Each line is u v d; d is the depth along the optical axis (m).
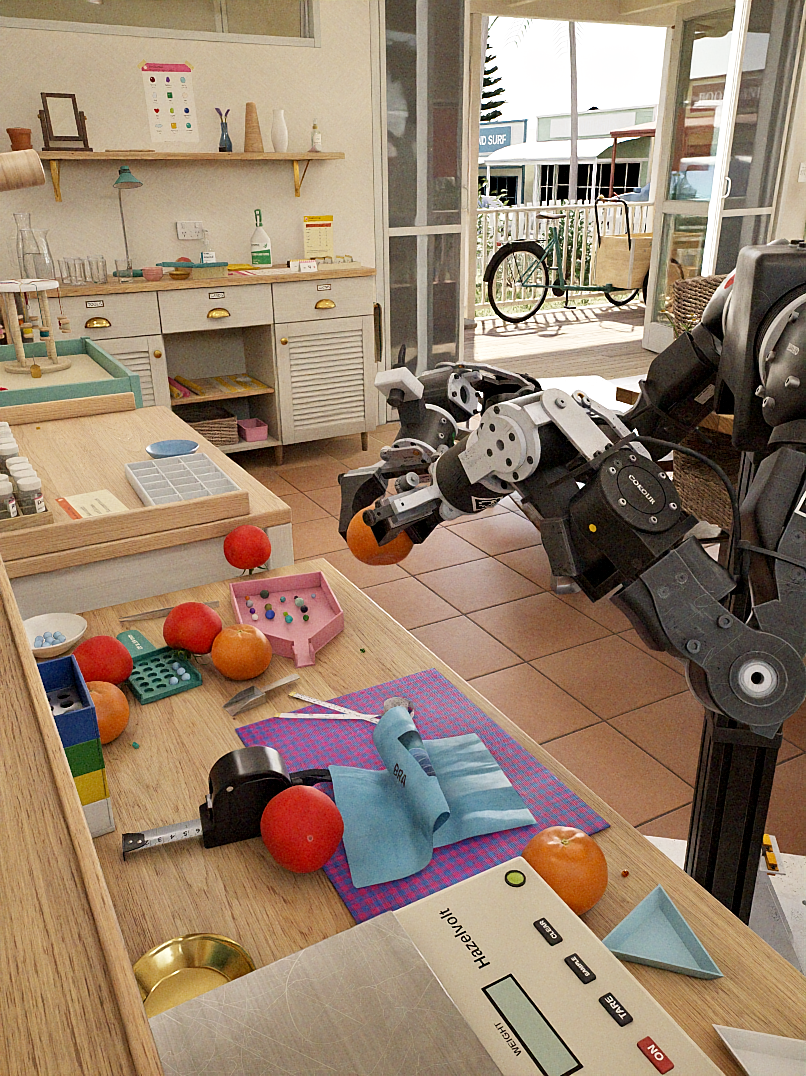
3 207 3.637
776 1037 0.542
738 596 0.807
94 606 1.158
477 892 0.570
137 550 1.148
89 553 1.119
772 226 5.812
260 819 0.709
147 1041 0.320
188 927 0.636
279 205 4.172
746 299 0.714
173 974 0.596
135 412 1.733
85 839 0.415
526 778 0.780
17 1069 0.322
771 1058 0.540
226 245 4.115
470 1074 0.442
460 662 2.500
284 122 3.919
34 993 0.351
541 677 2.422
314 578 1.134
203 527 1.182
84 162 3.723
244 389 4.002
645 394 0.940
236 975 0.590
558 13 7.496
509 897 0.566
